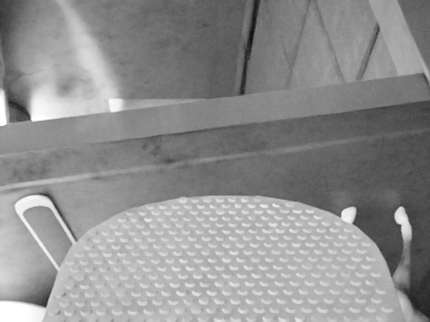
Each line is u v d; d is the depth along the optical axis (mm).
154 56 1516
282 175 635
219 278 236
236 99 661
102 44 1461
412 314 651
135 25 1437
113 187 599
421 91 678
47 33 1411
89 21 1407
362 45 1009
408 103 638
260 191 649
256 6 1497
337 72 1115
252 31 1551
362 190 683
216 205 274
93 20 1407
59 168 584
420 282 879
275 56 1407
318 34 1168
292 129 617
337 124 622
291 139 612
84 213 622
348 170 650
